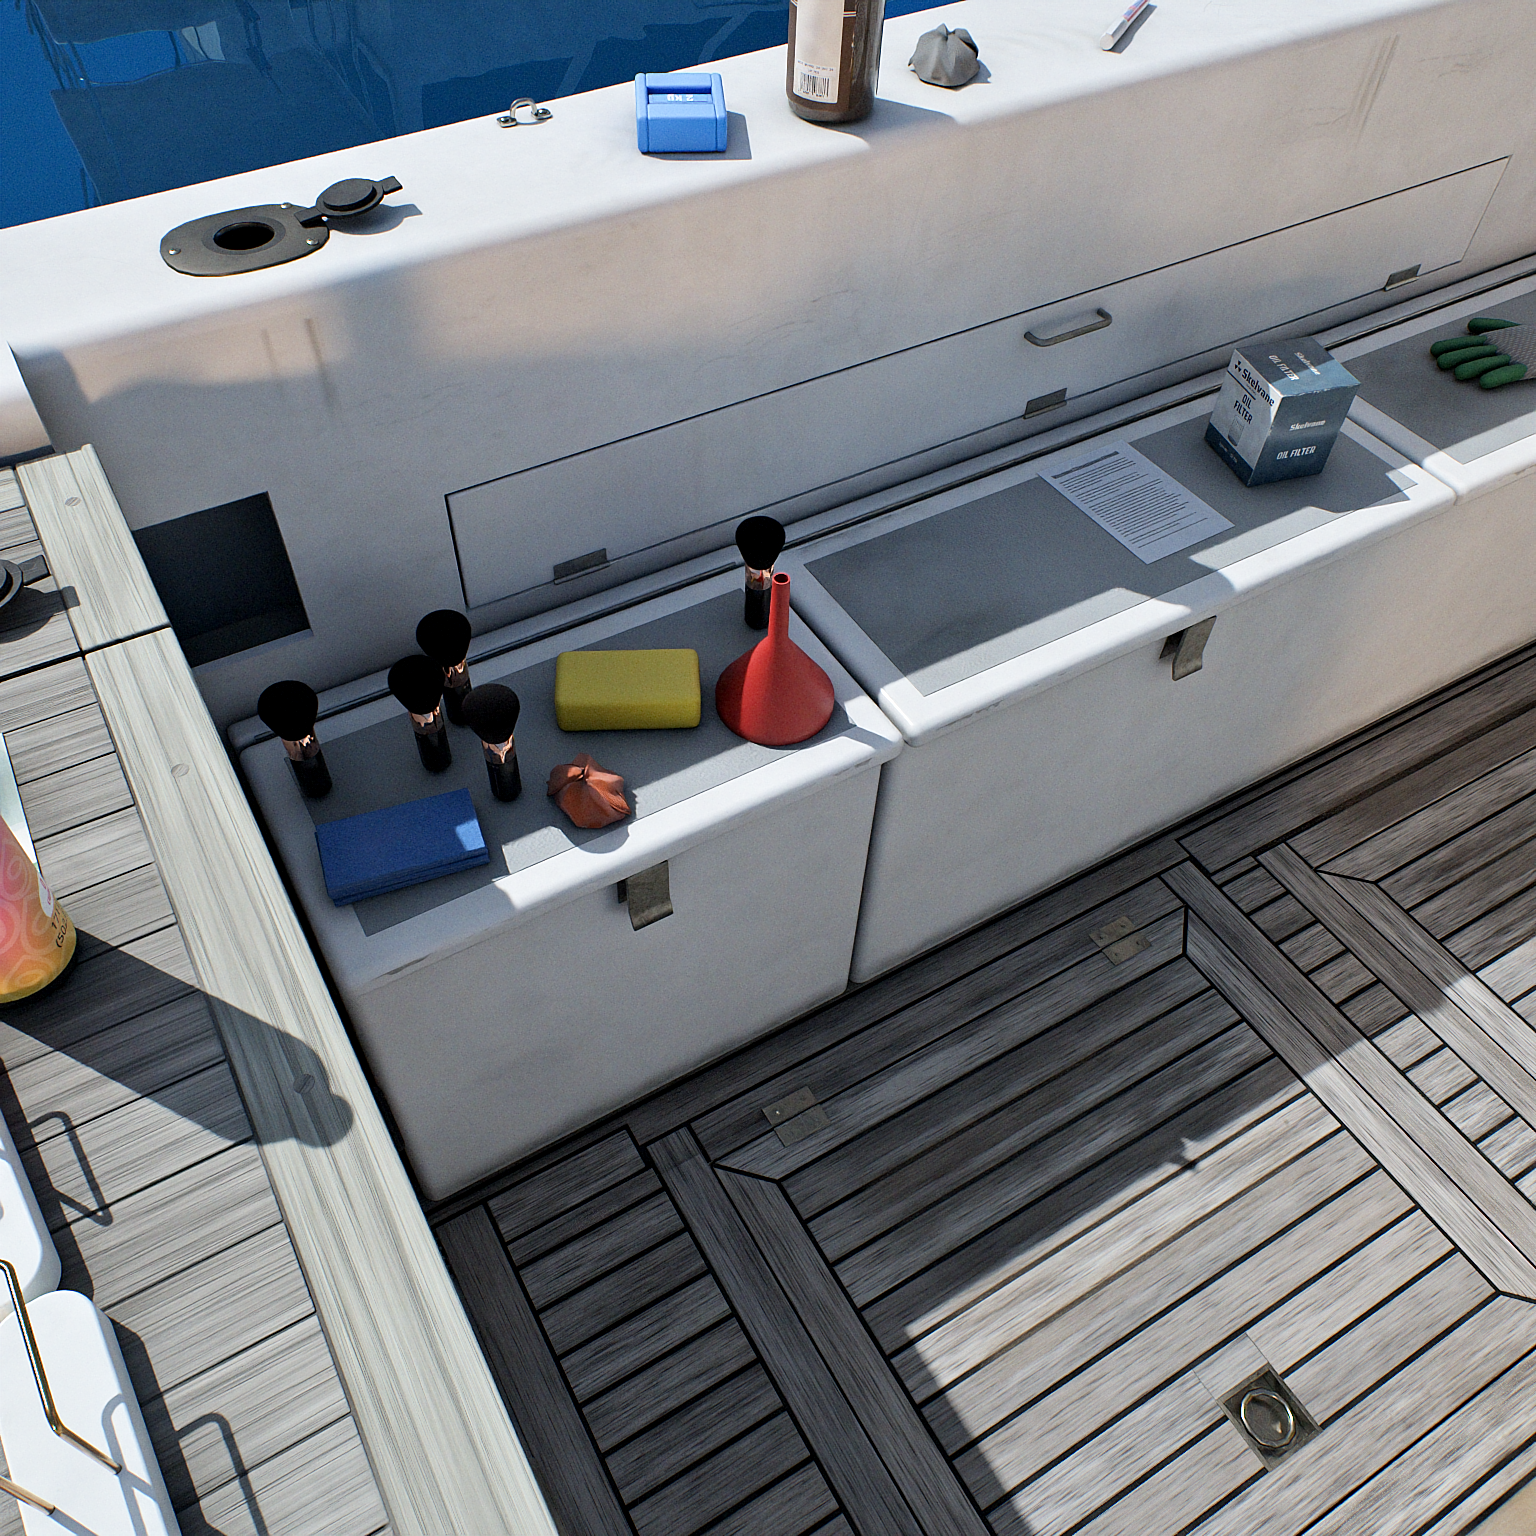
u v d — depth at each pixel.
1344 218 1.519
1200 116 1.289
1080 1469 1.227
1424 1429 1.258
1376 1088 1.490
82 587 0.784
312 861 1.073
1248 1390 1.297
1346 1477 1.229
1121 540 1.365
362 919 1.037
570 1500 1.200
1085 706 1.370
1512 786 1.793
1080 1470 1.226
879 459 1.387
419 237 0.988
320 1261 0.527
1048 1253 1.360
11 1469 0.459
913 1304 1.321
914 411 1.364
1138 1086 1.485
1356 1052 1.519
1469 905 1.661
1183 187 1.346
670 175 1.063
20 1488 0.429
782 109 1.149
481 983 1.136
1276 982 1.579
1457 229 1.656
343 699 1.193
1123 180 1.294
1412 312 1.680
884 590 1.307
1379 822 1.745
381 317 0.989
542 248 1.019
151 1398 0.494
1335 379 1.364
